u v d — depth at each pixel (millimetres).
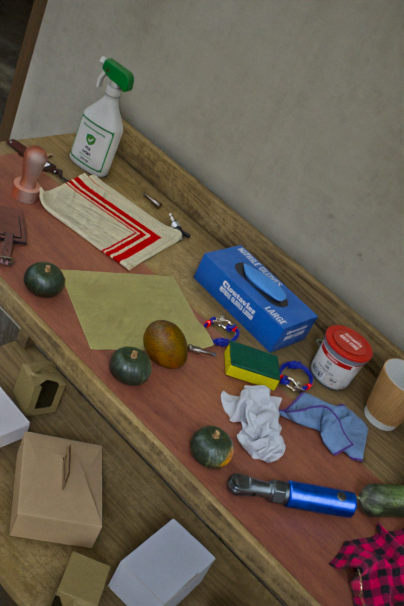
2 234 1540
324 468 1407
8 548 1833
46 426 2160
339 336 1577
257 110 1756
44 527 1854
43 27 2102
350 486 1397
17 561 1816
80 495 1907
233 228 1826
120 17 1931
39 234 1608
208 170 1880
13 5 4911
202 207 1867
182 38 1833
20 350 2343
